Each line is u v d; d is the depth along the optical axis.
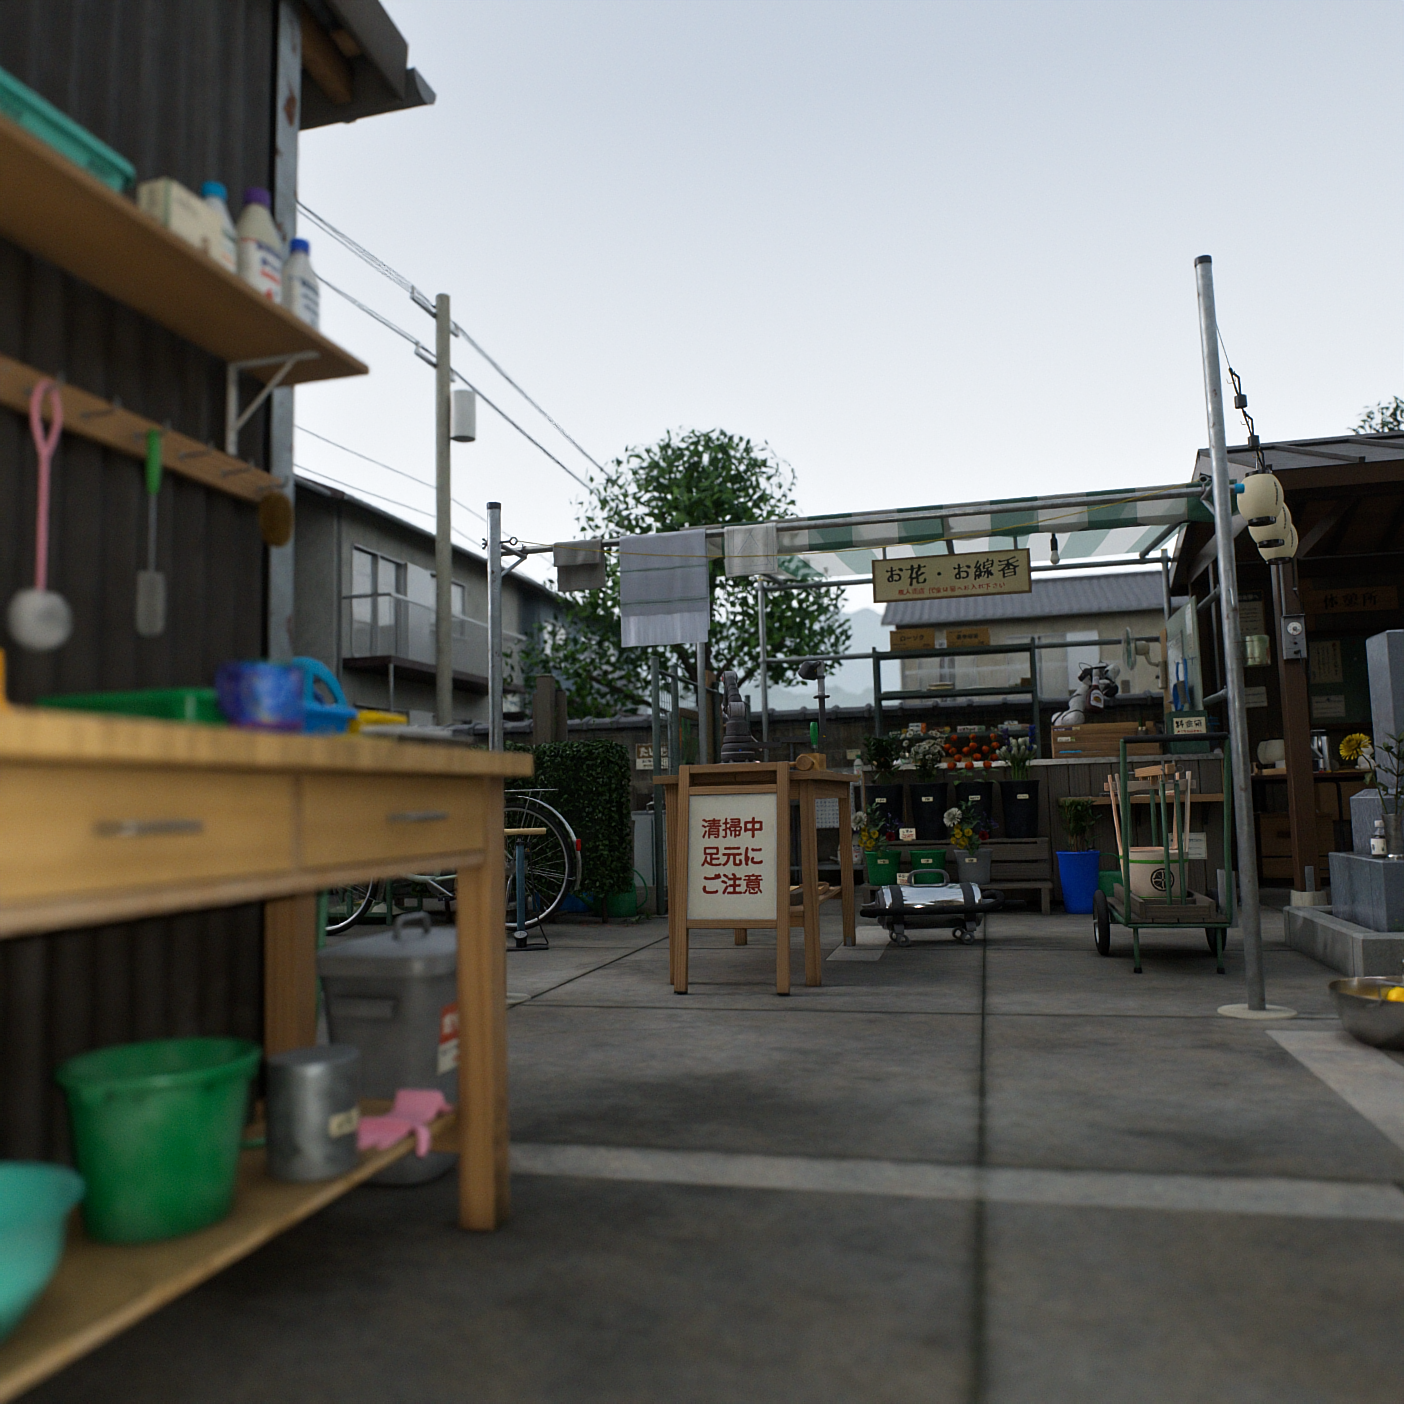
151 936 1.684
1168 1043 2.860
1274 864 7.187
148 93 1.748
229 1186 1.316
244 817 1.195
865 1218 1.735
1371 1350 1.268
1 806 0.896
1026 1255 1.575
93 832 0.989
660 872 6.389
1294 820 5.667
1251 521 4.574
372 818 1.446
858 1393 1.220
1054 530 5.997
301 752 1.232
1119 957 4.354
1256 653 3.257
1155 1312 1.386
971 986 3.806
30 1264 0.988
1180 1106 2.289
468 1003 1.763
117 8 1.687
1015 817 6.281
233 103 1.965
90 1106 1.236
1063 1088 2.461
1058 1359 1.279
